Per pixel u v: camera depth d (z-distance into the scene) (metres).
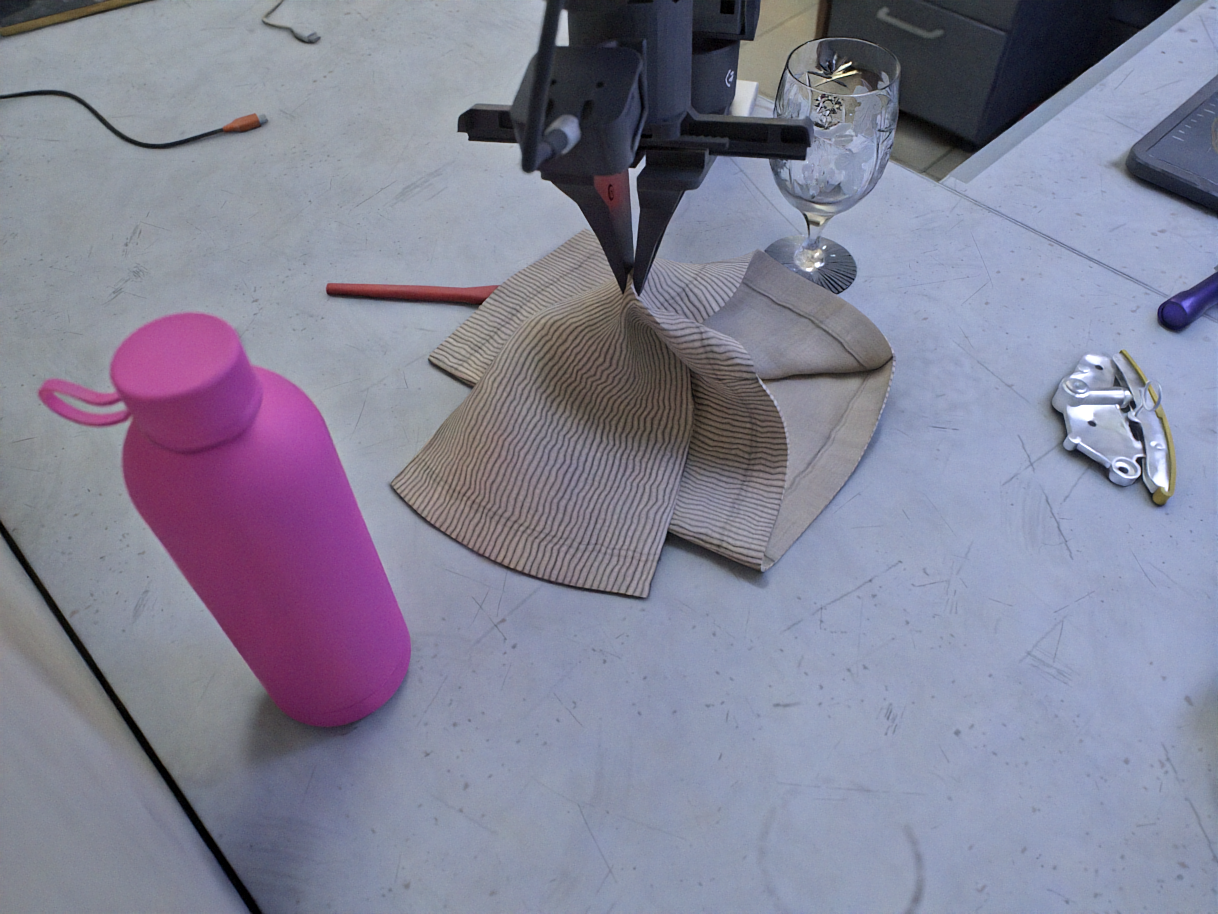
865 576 0.500
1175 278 0.635
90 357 0.621
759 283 0.605
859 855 0.414
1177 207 0.681
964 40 1.805
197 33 0.883
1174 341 0.599
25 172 0.753
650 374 0.544
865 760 0.439
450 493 0.528
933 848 0.414
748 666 0.471
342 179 0.734
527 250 0.674
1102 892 0.401
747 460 0.540
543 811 0.430
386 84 0.817
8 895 0.170
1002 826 0.419
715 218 0.689
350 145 0.762
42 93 0.823
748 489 0.532
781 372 0.581
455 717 0.459
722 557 0.510
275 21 0.892
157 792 0.407
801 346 0.582
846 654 0.473
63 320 0.644
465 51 0.847
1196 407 0.565
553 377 0.543
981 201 0.692
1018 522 0.518
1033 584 0.494
